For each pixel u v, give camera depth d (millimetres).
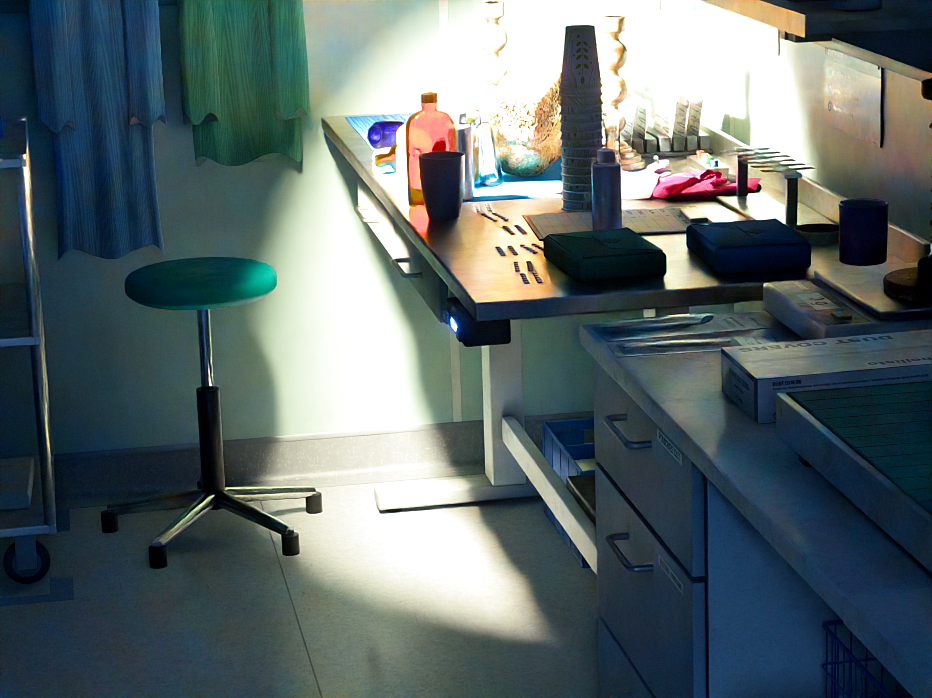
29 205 4876
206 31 5398
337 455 5792
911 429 2700
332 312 5705
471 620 4809
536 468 5095
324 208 5640
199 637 4765
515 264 3873
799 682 3130
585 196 4290
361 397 5770
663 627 3248
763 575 3083
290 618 4853
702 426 3003
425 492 5494
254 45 5444
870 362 3042
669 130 4854
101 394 5652
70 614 4918
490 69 5002
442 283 4097
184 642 4741
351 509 5537
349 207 5650
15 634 4816
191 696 4468
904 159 3999
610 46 4660
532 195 4470
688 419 3036
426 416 5811
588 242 3841
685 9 5298
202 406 5316
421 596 4954
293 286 5672
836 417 2756
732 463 2846
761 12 3852
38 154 5488
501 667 4559
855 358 3064
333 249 5668
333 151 5610
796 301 3414
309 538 5343
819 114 4425
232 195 5592
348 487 5704
